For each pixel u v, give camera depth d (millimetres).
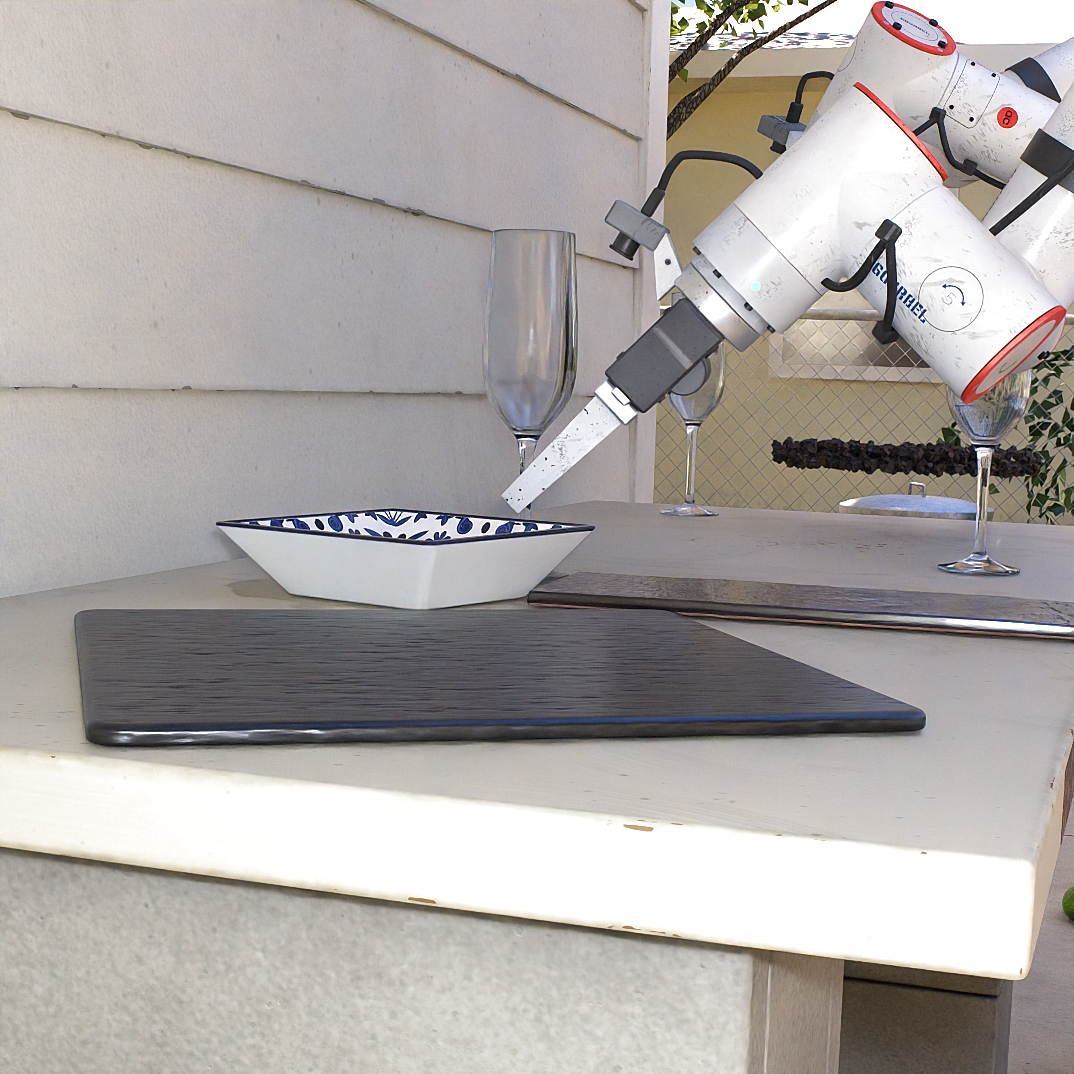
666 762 600
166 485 1182
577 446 1130
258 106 1265
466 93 1639
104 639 773
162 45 1142
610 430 1124
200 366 1207
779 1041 611
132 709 615
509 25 1722
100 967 634
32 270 1026
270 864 558
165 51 1146
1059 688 781
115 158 1106
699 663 762
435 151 1571
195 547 1218
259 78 1265
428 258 1578
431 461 1608
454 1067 592
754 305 1081
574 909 527
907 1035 1673
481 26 1652
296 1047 611
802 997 649
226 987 618
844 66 1548
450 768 580
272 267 1303
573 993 577
